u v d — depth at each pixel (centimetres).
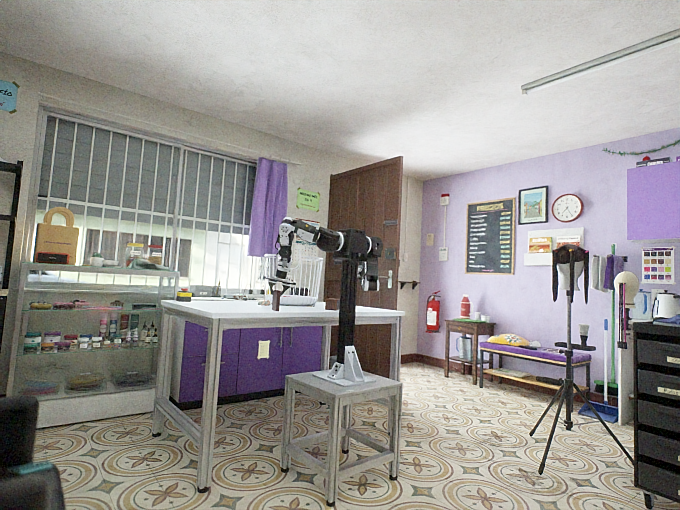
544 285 394.8
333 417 173.6
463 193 478.8
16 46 257.5
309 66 262.1
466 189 476.0
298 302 253.8
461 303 447.6
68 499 165.8
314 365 345.7
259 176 376.2
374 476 200.3
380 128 359.6
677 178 299.8
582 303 366.7
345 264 206.2
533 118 321.7
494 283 436.7
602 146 365.8
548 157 403.4
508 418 303.7
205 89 302.7
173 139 337.4
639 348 187.4
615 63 229.9
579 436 273.2
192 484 183.1
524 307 408.4
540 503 183.2
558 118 319.1
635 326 189.1
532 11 199.5
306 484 188.7
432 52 239.0
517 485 199.1
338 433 174.0
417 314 515.5
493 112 314.8
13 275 265.4
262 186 376.6
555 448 249.6
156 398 235.1
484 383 413.5
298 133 382.9
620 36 214.9
